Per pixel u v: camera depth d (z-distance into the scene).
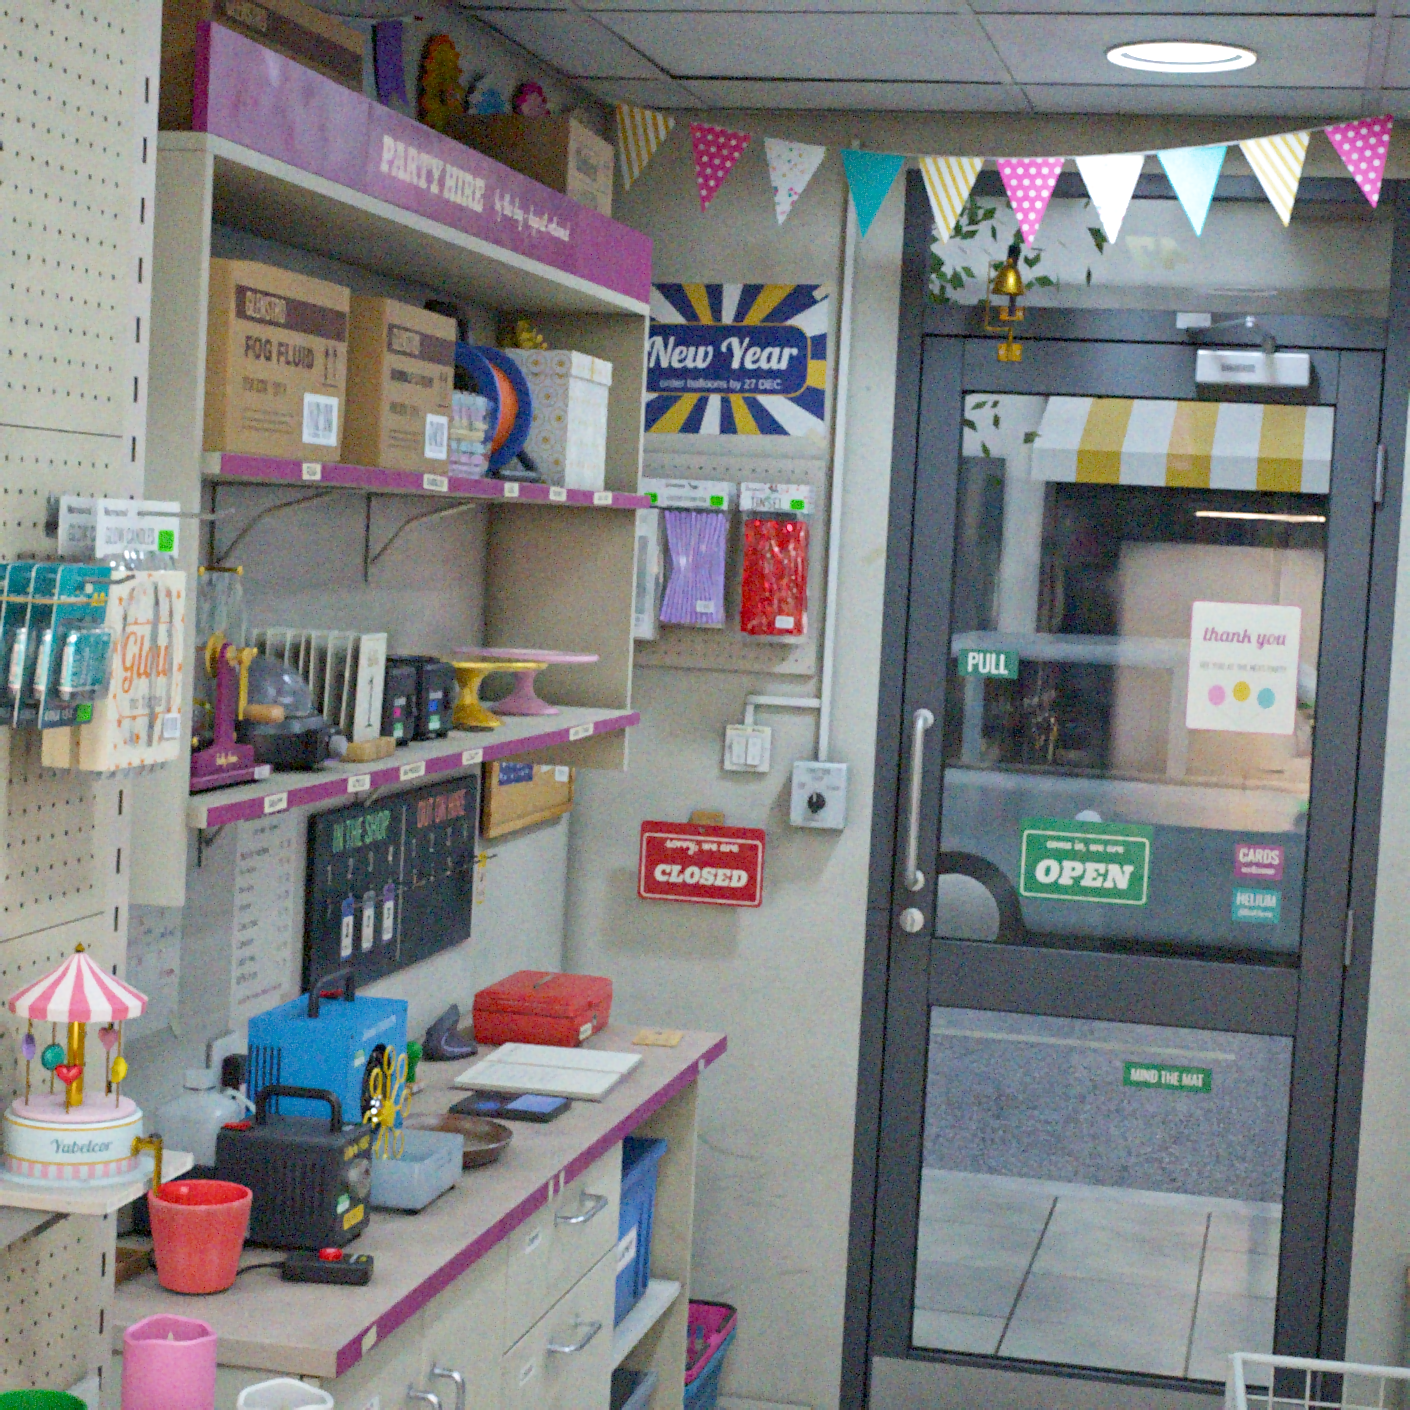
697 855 5.036
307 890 3.692
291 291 2.853
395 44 3.879
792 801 4.983
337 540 3.730
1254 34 4.023
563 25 4.240
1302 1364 3.136
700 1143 5.109
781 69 4.551
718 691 5.057
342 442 3.147
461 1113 3.693
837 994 5.035
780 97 4.826
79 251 2.144
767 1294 5.094
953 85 4.587
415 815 4.100
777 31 4.194
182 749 2.638
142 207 2.276
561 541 4.387
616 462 4.360
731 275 5.011
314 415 2.939
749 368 5.012
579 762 4.399
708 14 4.068
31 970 2.141
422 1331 2.960
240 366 2.731
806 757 5.026
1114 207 4.527
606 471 4.364
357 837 3.850
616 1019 5.133
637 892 5.065
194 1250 2.765
